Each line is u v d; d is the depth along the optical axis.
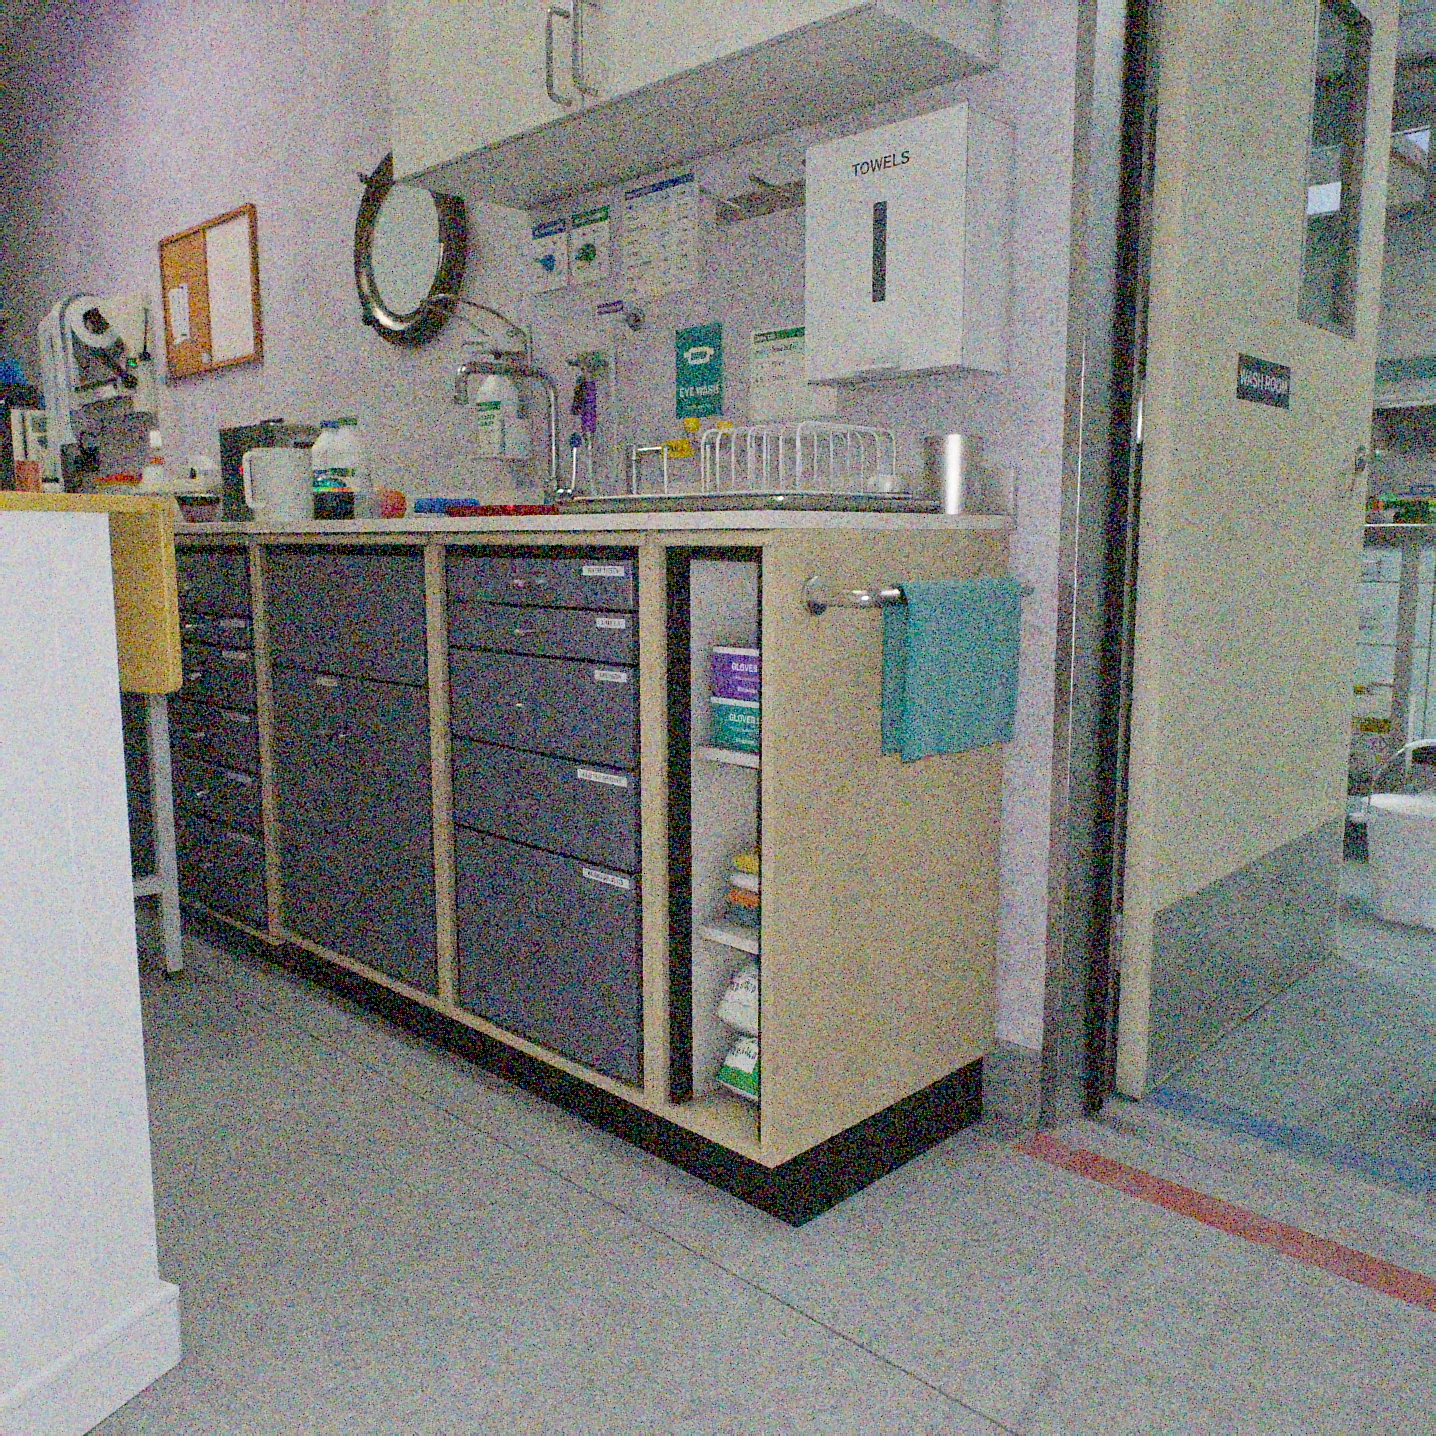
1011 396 1.784
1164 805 1.899
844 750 1.560
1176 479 1.825
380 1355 1.339
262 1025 2.247
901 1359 1.331
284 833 2.380
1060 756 1.776
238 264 3.374
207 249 3.495
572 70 1.861
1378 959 2.587
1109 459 1.769
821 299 1.850
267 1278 1.479
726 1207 1.634
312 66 3.027
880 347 1.784
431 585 1.938
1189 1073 2.039
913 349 1.745
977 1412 1.249
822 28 1.611
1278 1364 1.322
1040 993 1.846
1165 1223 1.594
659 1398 1.271
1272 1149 1.786
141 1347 1.278
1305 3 2.031
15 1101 1.150
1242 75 1.871
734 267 2.131
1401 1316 1.403
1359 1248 1.537
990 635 1.596
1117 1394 1.276
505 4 2.023
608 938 1.718
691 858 1.639
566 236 2.421
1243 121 1.889
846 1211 1.623
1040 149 1.716
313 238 3.102
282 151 3.167
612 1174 1.719
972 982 1.826
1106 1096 1.950
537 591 1.750
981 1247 1.541
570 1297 1.441
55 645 1.163
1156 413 1.806
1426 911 2.785
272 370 3.316
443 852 1.988
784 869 1.498
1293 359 2.136
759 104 1.892
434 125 2.192
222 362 3.477
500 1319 1.400
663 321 2.265
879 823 1.626
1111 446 1.770
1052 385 1.738
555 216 2.447
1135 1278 1.476
